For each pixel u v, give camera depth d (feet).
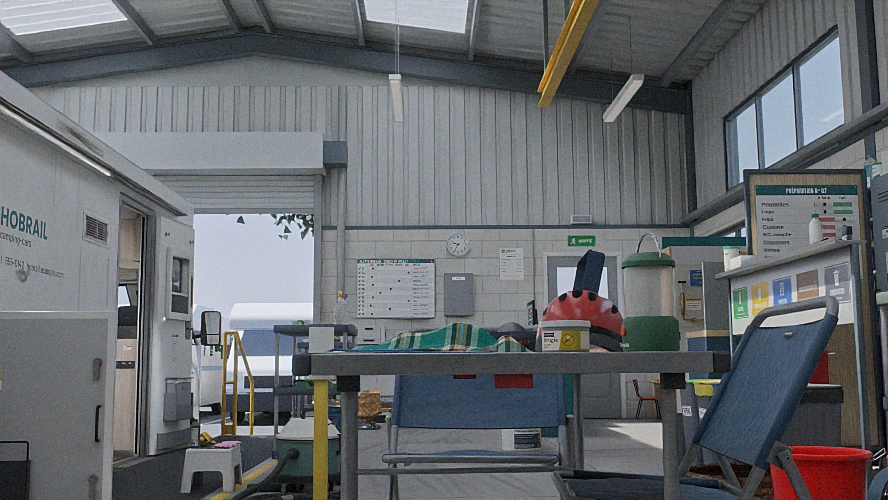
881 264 19.279
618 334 5.491
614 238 38.460
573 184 38.905
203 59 38.614
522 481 17.645
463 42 38.236
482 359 4.594
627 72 39.092
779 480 9.777
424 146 38.971
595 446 24.992
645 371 4.630
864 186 19.801
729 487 6.550
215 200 38.170
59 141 17.331
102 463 11.663
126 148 37.032
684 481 6.758
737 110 33.297
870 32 23.010
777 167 27.939
